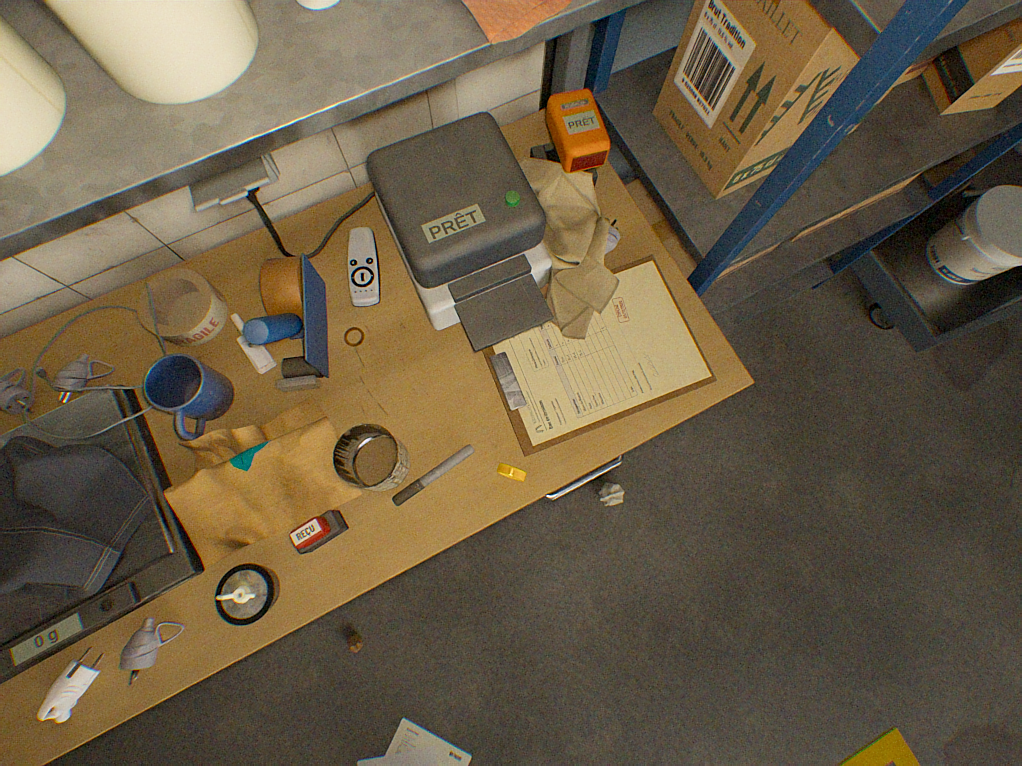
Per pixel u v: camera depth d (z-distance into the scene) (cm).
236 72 39.7
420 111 81.0
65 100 39.2
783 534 159.3
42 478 67.2
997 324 178.7
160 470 73.5
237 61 39.3
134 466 70.5
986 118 91.4
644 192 118.7
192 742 142.4
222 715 144.2
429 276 68.8
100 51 35.4
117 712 67.1
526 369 79.6
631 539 158.2
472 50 41.2
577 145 70.1
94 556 65.8
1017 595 155.7
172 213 75.7
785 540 158.9
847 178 87.7
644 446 165.7
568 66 80.7
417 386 79.1
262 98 39.6
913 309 154.9
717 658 149.9
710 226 84.9
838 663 150.1
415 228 67.7
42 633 65.3
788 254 126.3
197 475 71.4
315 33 41.3
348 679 147.1
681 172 87.5
